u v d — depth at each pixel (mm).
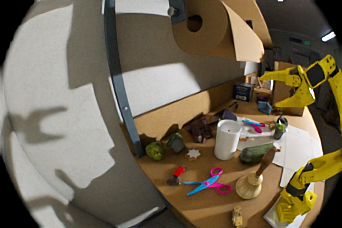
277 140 334
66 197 220
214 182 257
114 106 337
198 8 178
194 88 566
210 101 644
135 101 383
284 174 193
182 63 472
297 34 1413
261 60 390
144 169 333
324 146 559
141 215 590
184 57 469
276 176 205
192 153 370
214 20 170
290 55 2093
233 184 241
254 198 178
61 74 192
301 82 90
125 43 297
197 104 568
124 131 352
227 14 147
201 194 236
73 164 261
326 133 706
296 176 98
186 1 186
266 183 202
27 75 93
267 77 159
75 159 266
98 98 295
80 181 281
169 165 344
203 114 630
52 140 199
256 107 637
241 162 304
